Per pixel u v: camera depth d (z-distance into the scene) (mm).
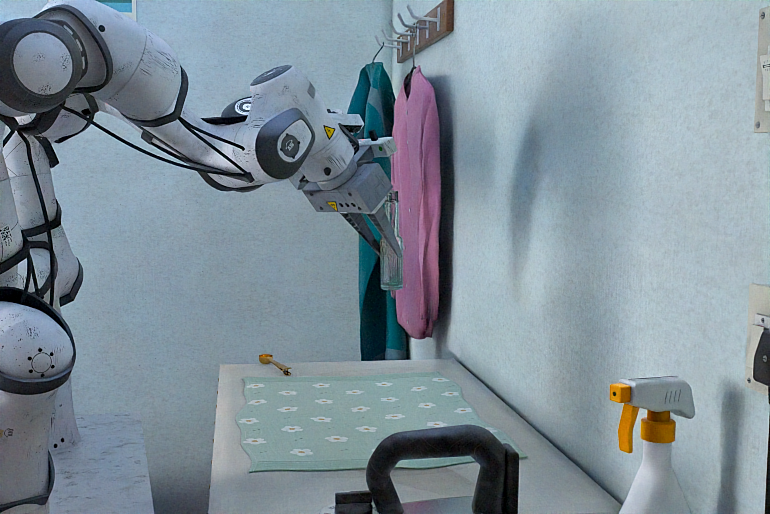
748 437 901
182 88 1248
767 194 865
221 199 2886
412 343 2623
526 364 1590
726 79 936
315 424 1508
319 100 1405
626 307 1180
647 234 1118
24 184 1766
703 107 982
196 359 2922
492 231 1795
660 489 902
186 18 2818
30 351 1015
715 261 960
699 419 996
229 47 2846
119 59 1145
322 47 2890
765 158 868
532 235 1553
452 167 2122
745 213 903
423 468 1291
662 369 1082
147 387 2906
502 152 1724
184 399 2928
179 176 2860
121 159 2828
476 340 1921
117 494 1568
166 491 2947
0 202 1057
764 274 871
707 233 976
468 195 1978
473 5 1924
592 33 1286
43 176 1793
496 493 956
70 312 2848
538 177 1520
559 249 1424
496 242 1768
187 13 2817
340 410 1597
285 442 1408
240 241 2908
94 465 1719
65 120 1753
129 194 2841
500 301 1744
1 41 1005
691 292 1011
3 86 1013
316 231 2942
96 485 1612
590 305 1301
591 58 1290
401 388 1761
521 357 1618
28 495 1102
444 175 2204
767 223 866
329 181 1452
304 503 1158
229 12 2836
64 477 1652
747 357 822
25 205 1768
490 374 1817
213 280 2906
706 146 977
